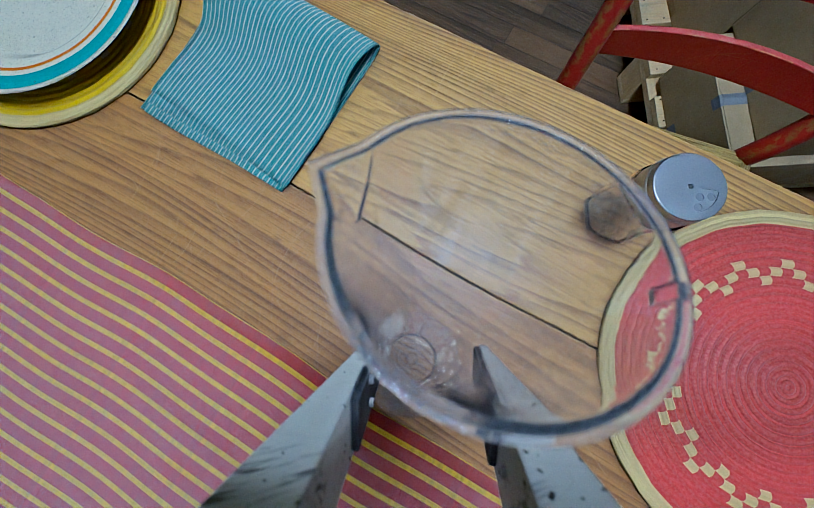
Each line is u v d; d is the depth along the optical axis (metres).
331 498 0.062
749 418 0.235
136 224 0.287
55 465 0.261
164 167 0.293
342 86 0.277
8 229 0.290
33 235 0.288
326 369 0.261
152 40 0.305
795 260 0.249
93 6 0.307
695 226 0.255
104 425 0.263
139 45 0.305
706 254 0.253
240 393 0.260
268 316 0.270
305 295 0.270
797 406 0.235
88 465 0.260
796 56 0.627
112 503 0.255
